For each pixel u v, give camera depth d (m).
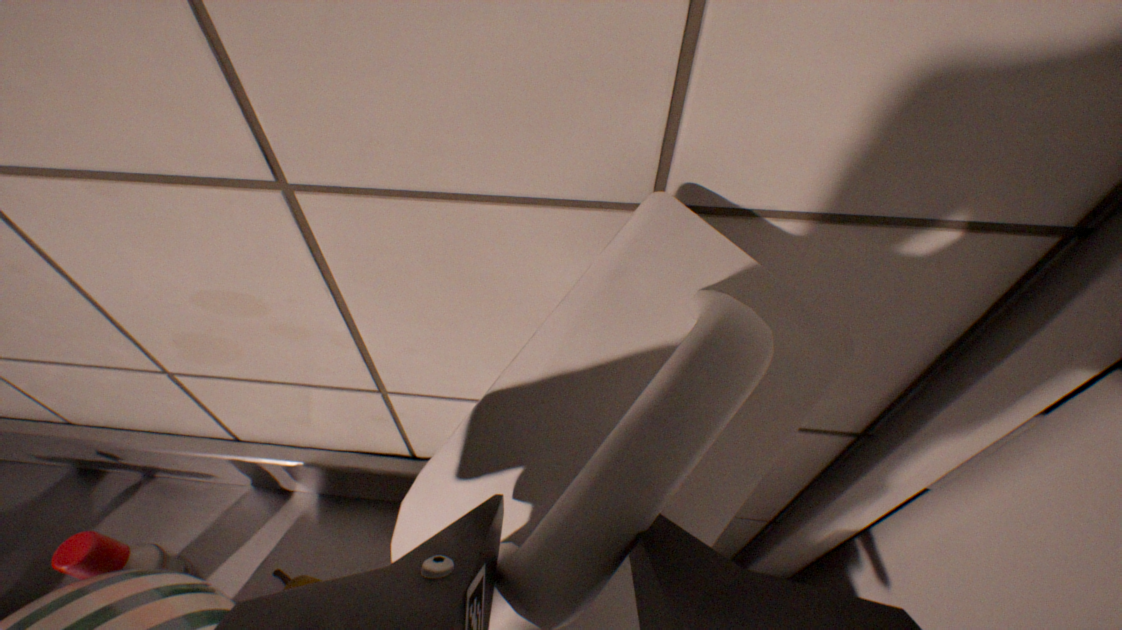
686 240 0.140
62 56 0.149
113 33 0.142
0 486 0.392
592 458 0.106
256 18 0.135
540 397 0.135
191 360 0.280
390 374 0.268
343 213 0.185
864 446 0.270
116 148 0.173
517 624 0.128
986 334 0.195
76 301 0.247
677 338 0.137
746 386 0.102
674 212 0.141
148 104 0.158
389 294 0.217
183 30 0.139
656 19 0.125
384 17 0.131
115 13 0.138
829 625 0.067
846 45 0.125
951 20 0.118
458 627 0.071
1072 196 0.149
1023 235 0.161
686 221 0.141
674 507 0.132
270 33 0.137
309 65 0.143
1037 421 0.226
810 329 0.137
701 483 0.132
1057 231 0.160
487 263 0.197
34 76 0.155
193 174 0.178
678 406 0.101
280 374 0.281
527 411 0.134
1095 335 0.173
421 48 0.136
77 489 0.390
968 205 0.155
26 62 0.152
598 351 0.136
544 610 0.098
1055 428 0.220
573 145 0.153
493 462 0.133
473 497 0.132
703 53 0.129
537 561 0.098
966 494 0.267
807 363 0.136
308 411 0.313
